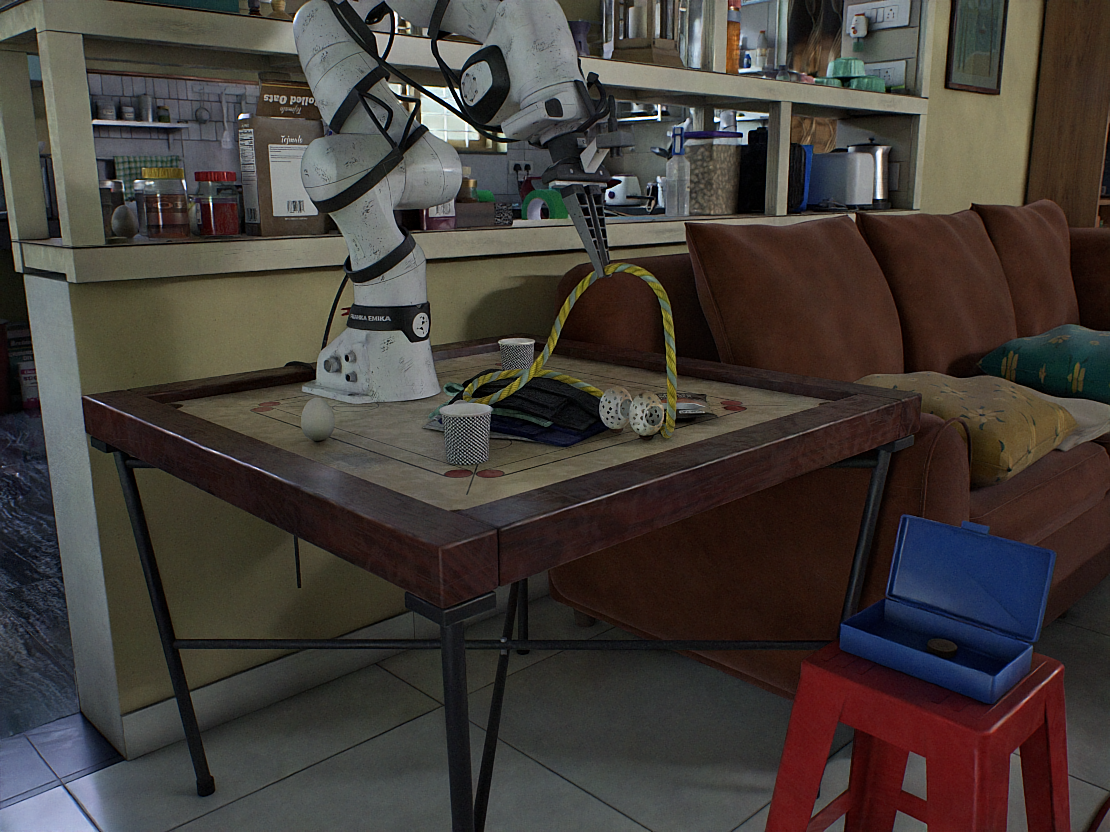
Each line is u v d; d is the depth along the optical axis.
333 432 1.273
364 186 1.362
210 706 1.750
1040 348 2.378
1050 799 1.046
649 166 6.869
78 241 1.442
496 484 1.046
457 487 1.036
